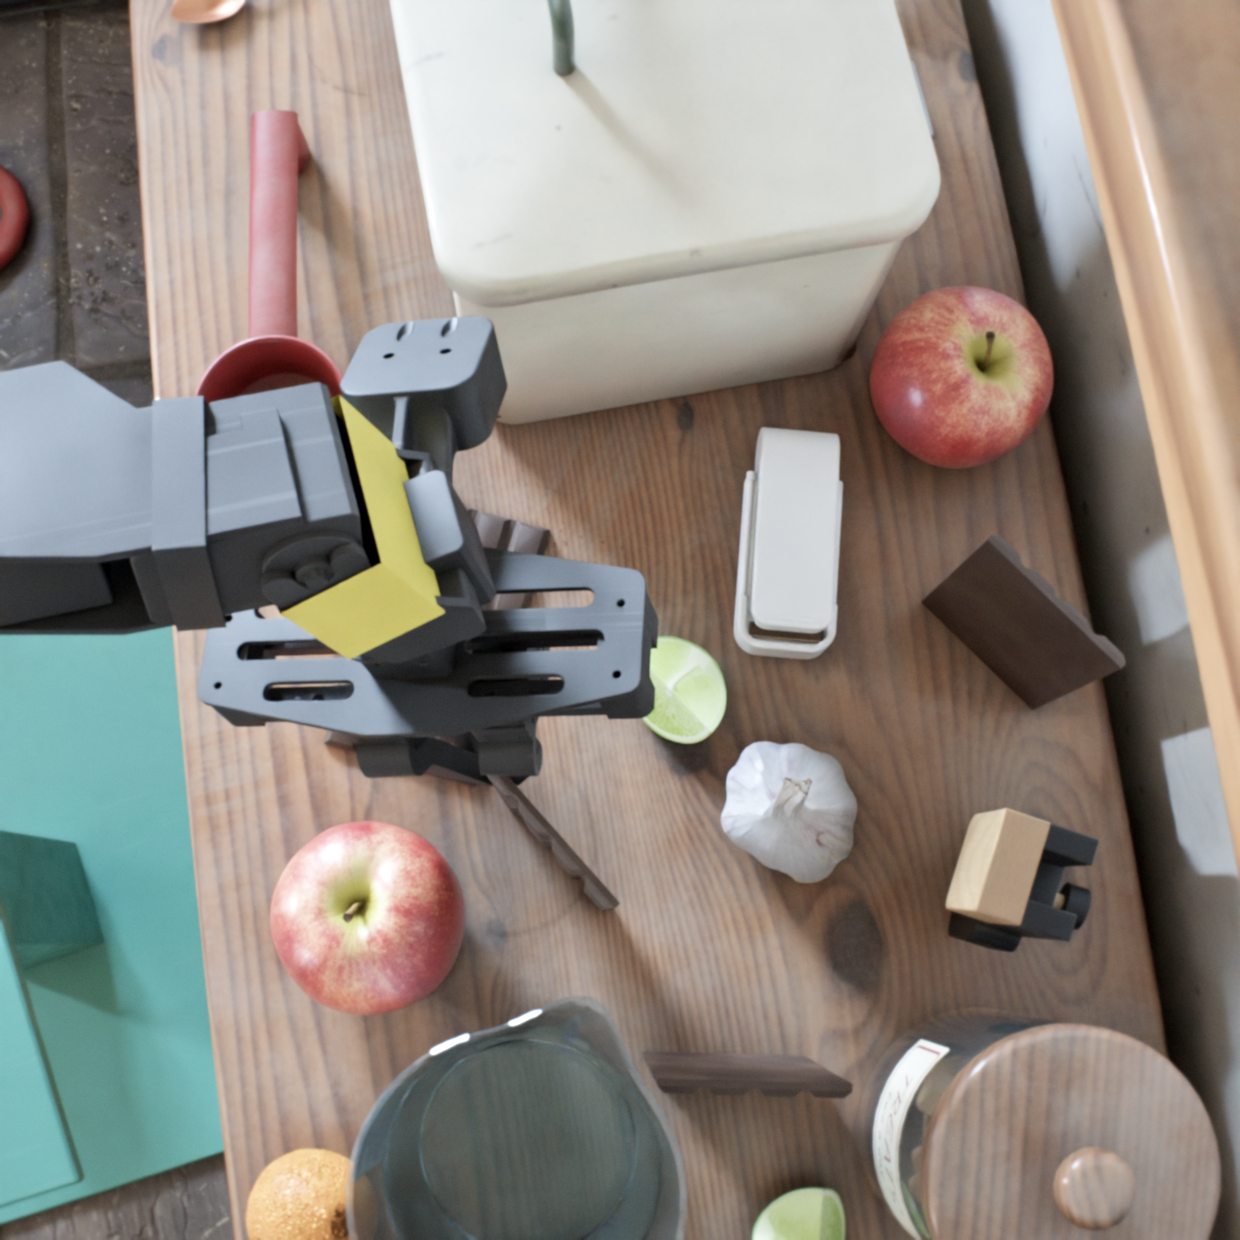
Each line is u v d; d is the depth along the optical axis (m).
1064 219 0.744
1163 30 0.212
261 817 0.697
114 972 1.470
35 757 1.507
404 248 0.748
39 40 1.666
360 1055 0.678
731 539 0.723
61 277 1.618
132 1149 1.439
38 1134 0.727
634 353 0.661
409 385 0.512
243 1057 0.677
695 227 0.566
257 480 0.402
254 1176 0.667
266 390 0.731
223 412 0.416
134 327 1.603
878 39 0.581
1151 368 0.216
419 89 0.575
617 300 0.600
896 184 0.570
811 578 0.684
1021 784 0.702
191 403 0.412
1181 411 0.208
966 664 0.713
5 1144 0.726
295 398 0.420
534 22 0.581
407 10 0.582
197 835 0.695
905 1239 0.665
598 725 0.706
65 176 1.640
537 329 0.614
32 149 1.642
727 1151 0.671
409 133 0.760
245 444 0.408
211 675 0.527
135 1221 1.437
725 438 0.732
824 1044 0.680
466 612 0.450
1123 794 0.704
